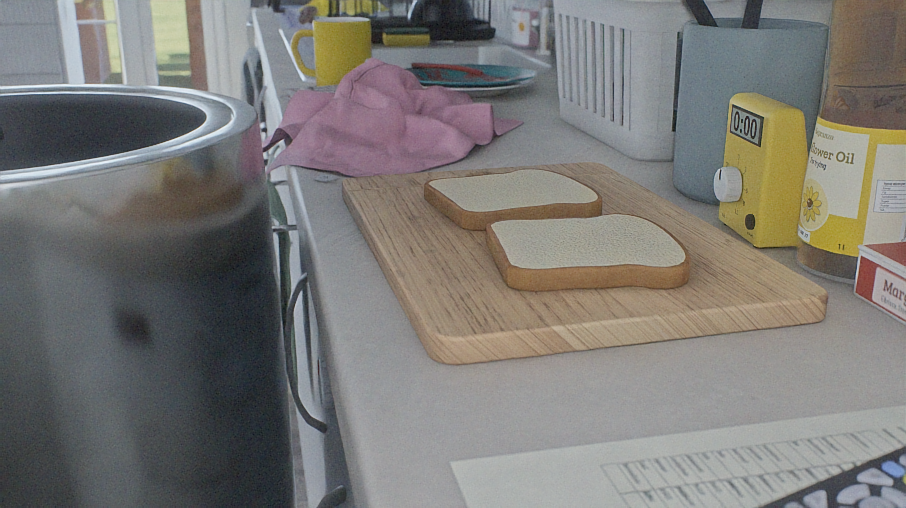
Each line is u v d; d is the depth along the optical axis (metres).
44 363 0.572
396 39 1.828
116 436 0.610
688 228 0.633
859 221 0.559
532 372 0.458
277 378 0.763
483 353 0.466
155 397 0.624
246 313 0.694
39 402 0.577
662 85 0.853
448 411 0.421
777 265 0.561
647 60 0.846
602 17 0.911
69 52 3.933
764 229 0.631
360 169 0.849
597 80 0.949
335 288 0.568
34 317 0.563
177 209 0.614
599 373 0.457
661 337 0.491
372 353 0.479
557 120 1.090
